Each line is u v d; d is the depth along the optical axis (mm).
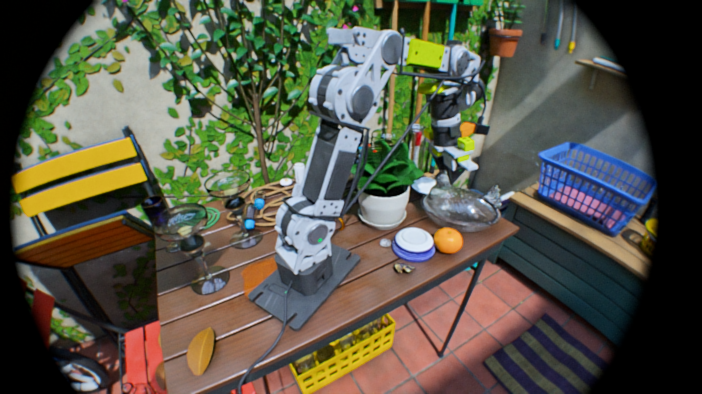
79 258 800
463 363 1042
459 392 950
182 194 1042
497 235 637
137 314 1223
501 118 1589
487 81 1485
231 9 805
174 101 872
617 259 870
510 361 1016
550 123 1342
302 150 1185
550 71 1244
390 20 1052
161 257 634
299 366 1071
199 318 494
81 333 1119
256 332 468
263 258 618
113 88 766
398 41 364
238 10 752
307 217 437
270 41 911
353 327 519
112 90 768
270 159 1141
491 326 1164
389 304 540
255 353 436
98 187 813
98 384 912
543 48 1227
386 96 1244
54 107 702
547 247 1150
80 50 660
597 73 1047
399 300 552
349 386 1003
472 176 1910
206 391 392
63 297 1004
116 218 653
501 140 1640
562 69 1188
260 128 1007
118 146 804
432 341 1133
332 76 371
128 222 685
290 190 860
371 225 673
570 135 1270
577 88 1160
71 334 1095
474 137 1695
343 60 413
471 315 1220
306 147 1188
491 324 1172
